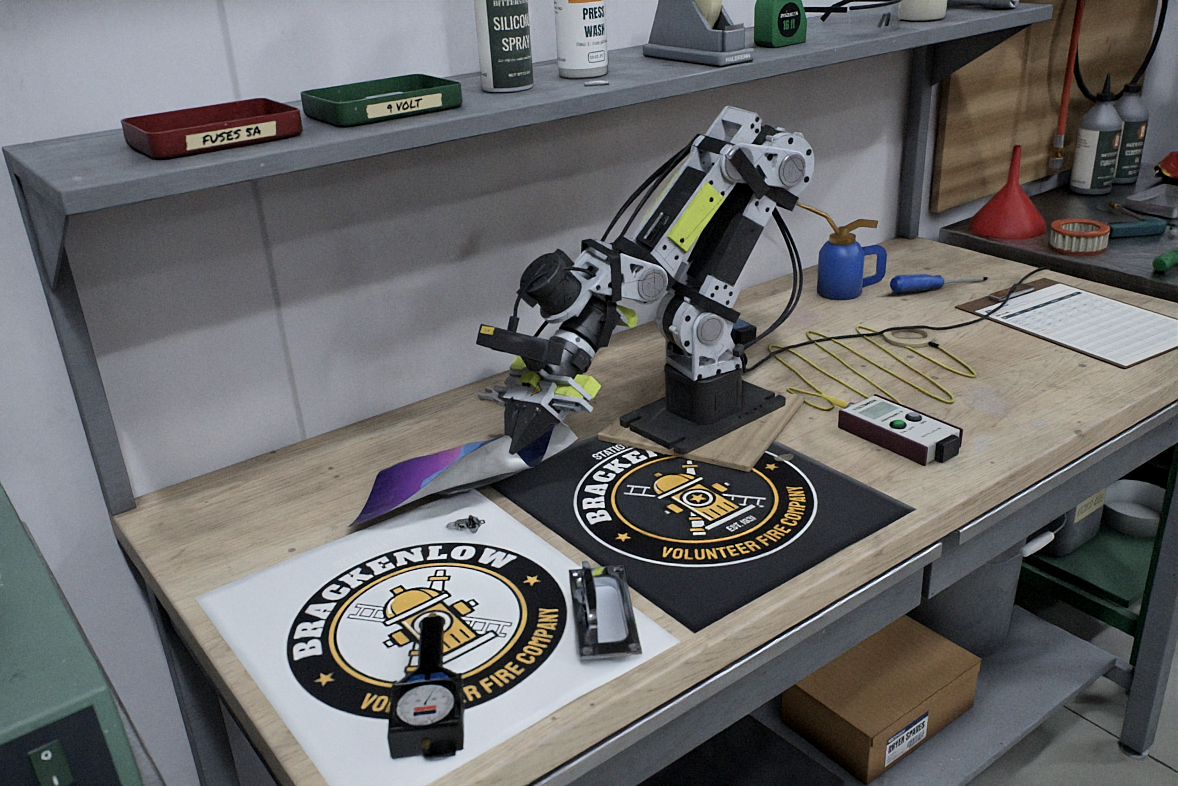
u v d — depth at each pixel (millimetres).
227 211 1351
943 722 1897
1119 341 1671
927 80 2048
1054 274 1958
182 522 1324
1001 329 1743
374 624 1121
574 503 1320
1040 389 1542
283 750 965
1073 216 2262
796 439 1441
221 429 1440
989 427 1447
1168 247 2059
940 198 2221
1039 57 2272
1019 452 1383
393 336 1557
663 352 1724
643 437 1443
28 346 1260
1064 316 1771
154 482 1407
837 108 1981
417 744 943
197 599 1177
